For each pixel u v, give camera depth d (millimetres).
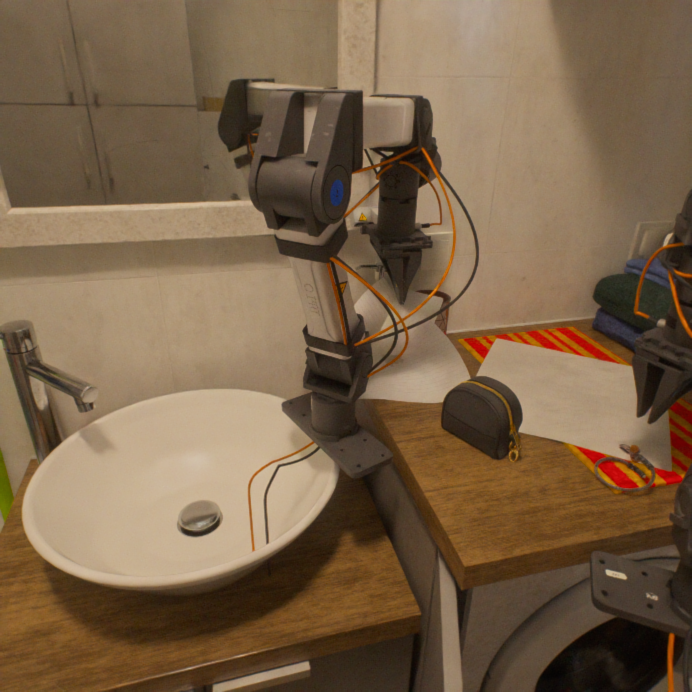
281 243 600
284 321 1001
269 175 551
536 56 905
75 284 878
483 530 627
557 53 912
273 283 962
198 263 913
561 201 1037
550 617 859
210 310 955
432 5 831
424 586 732
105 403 983
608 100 971
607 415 833
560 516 649
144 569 724
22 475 1004
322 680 746
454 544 608
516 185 998
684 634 513
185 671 649
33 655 664
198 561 753
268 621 704
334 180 542
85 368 944
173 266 905
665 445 769
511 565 600
